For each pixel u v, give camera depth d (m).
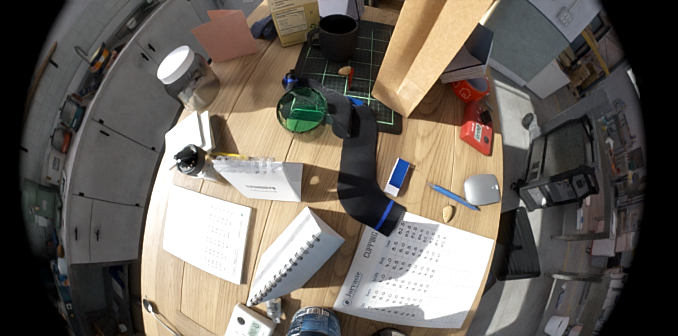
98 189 0.608
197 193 0.319
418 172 0.339
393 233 0.311
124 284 0.763
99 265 0.529
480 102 0.383
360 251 0.305
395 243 0.307
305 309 0.270
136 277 1.008
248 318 0.248
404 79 0.294
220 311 0.269
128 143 0.855
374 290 0.286
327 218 0.320
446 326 0.257
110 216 0.718
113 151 0.723
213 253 0.292
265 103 0.374
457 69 0.306
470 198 0.302
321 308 0.273
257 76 0.393
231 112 0.371
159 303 0.257
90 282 0.527
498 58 1.423
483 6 0.109
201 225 0.305
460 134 0.354
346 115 0.340
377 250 0.304
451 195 0.318
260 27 0.401
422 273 0.292
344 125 0.334
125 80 0.673
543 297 0.903
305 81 0.379
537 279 0.986
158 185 0.330
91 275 0.574
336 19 0.344
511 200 1.214
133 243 0.945
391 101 0.351
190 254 0.289
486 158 0.346
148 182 1.124
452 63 0.332
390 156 0.346
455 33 0.163
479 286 0.278
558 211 1.154
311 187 0.333
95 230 0.555
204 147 0.317
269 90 0.382
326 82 0.383
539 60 1.055
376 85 0.339
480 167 0.341
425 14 0.166
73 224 0.353
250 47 0.393
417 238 0.308
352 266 0.298
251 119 0.365
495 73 1.569
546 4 0.468
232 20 0.301
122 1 0.447
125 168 0.859
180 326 0.245
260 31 0.410
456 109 0.374
